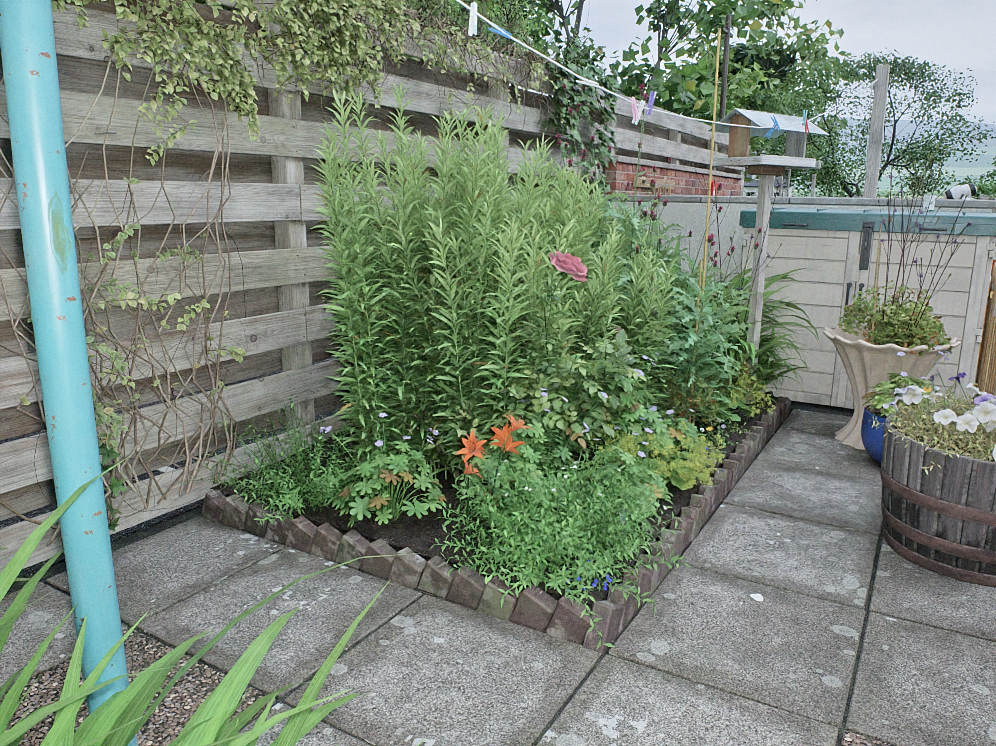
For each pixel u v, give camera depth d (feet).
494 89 14.446
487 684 6.128
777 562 8.261
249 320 9.673
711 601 7.441
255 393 9.913
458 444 9.153
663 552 7.897
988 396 8.312
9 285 7.054
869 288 13.444
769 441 12.499
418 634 6.832
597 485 8.390
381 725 5.623
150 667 3.041
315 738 5.468
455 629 6.921
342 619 7.051
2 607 7.119
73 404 3.496
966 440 7.884
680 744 5.446
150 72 8.433
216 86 8.248
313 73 9.720
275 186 9.765
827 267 13.743
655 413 10.055
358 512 7.985
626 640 6.759
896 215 12.934
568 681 6.177
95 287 7.609
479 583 7.259
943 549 7.851
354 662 6.398
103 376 7.760
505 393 8.752
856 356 11.933
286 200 9.960
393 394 9.650
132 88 8.271
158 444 8.632
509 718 5.720
